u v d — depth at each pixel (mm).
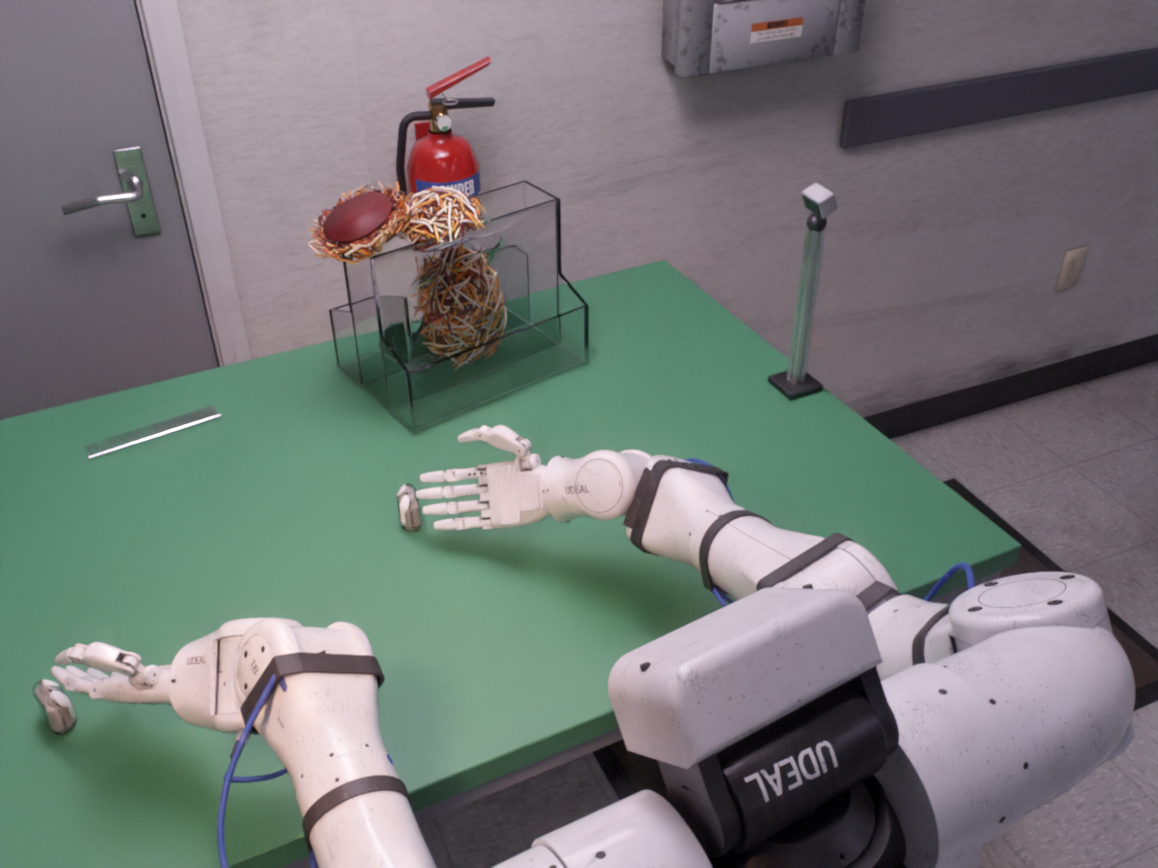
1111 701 630
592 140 2106
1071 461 2875
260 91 1807
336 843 826
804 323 1605
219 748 1139
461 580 1341
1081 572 2535
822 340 2653
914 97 2344
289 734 887
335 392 1675
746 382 1693
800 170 2349
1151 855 1947
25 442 1574
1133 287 3039
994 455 2897
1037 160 2623
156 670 1030
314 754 872
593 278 1970
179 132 1777
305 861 1093
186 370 2021
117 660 1015
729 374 1712
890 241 2569
